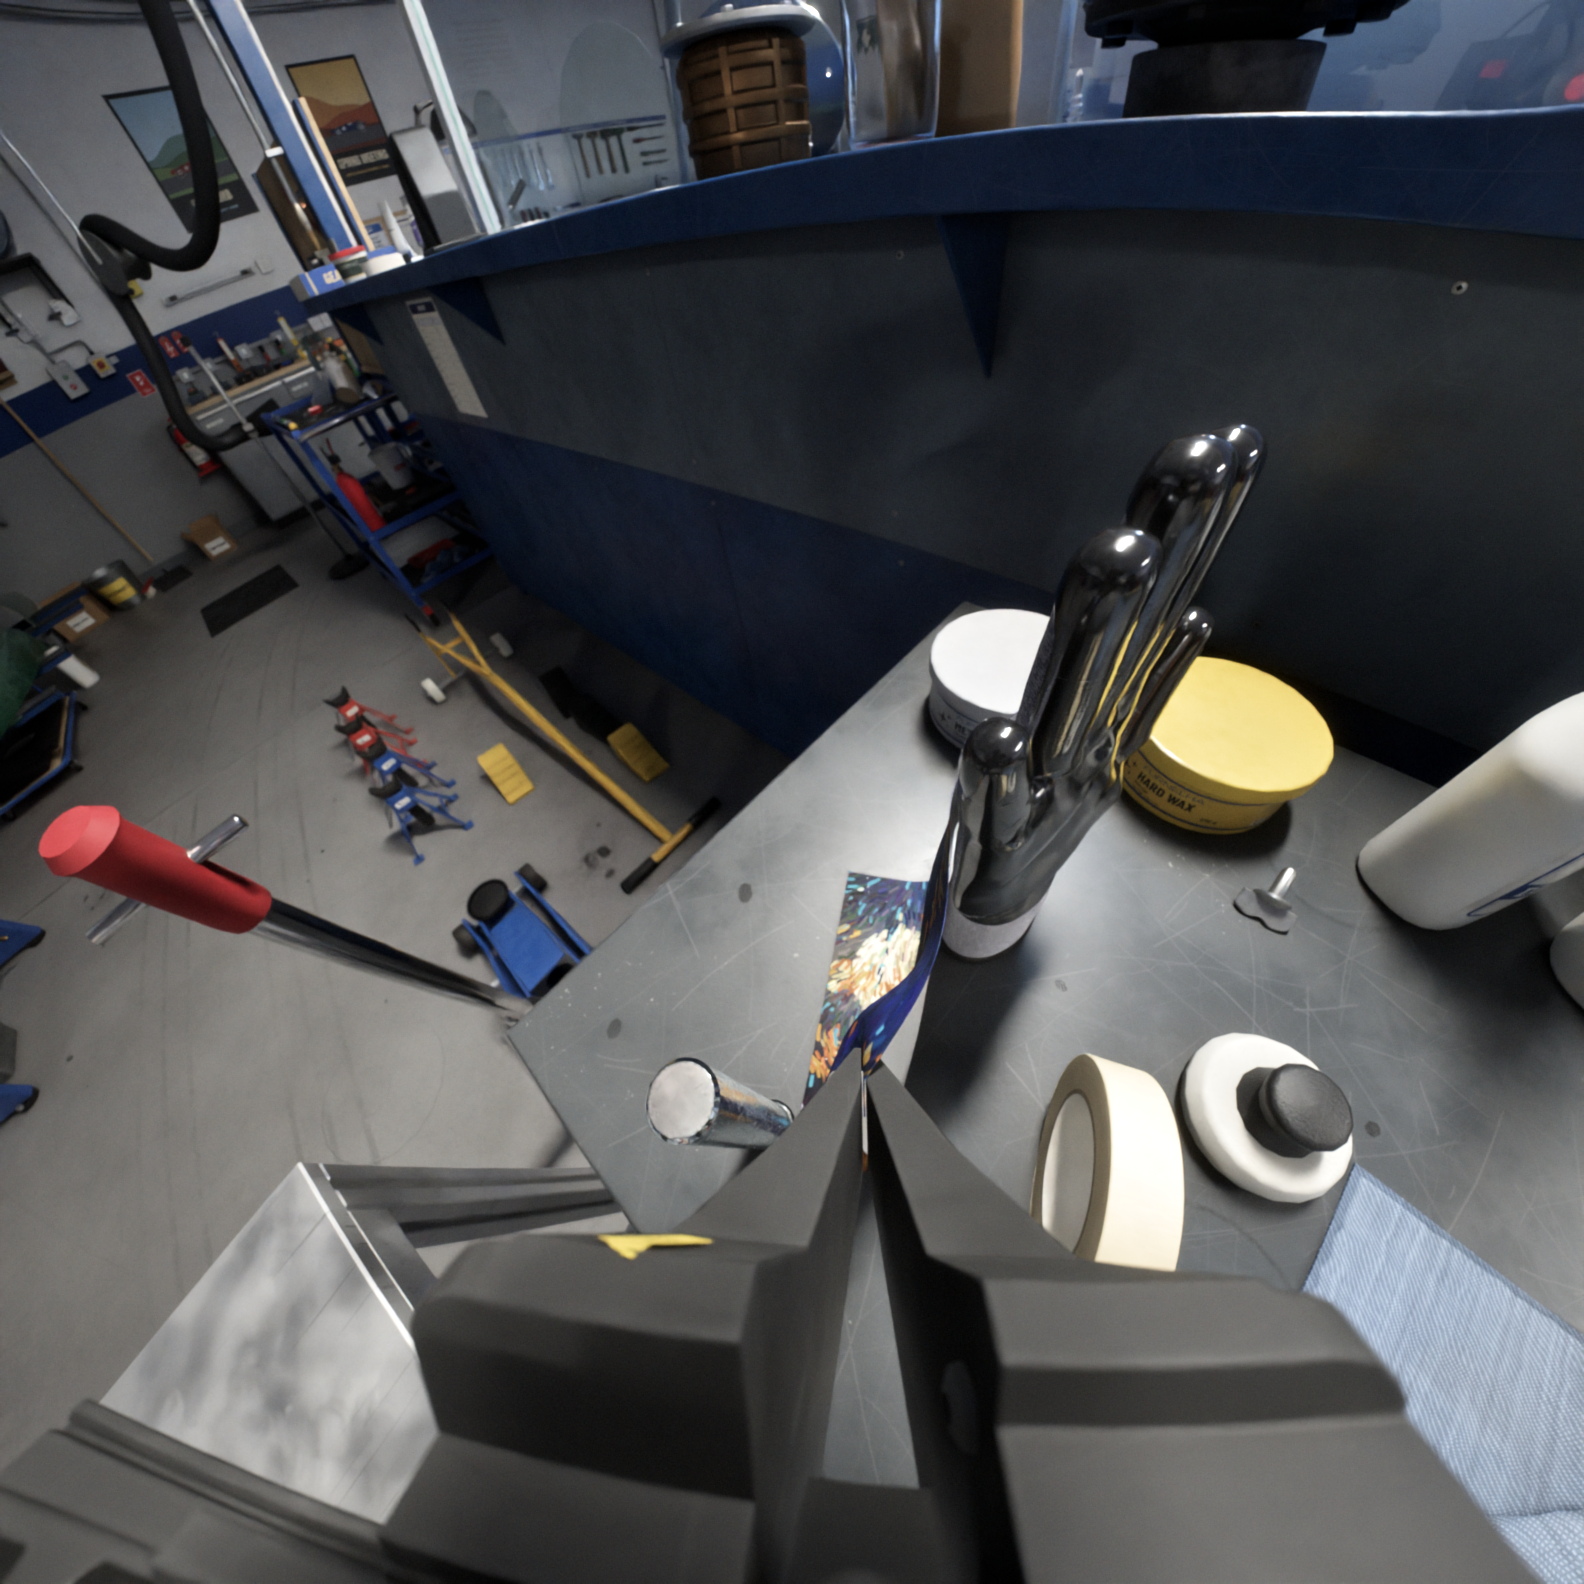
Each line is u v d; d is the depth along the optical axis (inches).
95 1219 37.49
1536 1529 4.49
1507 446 10.80
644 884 53.18
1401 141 7.02
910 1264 2.38
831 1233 2.61
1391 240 10.07
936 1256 1.99
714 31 13.93
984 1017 10.09
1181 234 12.60
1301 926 10.25
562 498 52.80
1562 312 8.88
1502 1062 8.14
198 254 60.48
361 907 55.56
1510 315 9.47
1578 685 12.29
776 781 14.42
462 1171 16.09
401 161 27.87
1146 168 9.51
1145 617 4.72
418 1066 44.19
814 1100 3.42
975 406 19.57
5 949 55.28
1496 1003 8.73
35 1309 33.16
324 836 62.99
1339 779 12.21
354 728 62.61
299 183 48.69
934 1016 10.23
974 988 10.46
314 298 50.16
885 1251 3.07
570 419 40.21
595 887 53.65
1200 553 4.18
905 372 20.50
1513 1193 7.01
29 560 112.34
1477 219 7.01
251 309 123.66
